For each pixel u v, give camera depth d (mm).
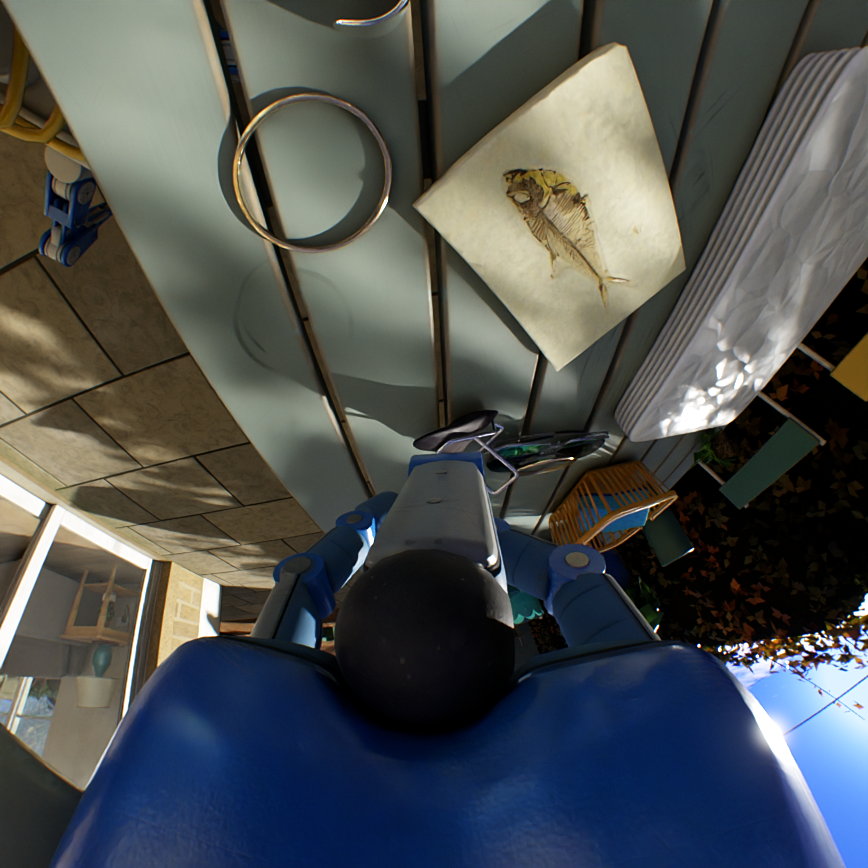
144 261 108
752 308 180
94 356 701
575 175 118
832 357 837
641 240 149
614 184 123
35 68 153
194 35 56
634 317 212
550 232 140
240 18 57
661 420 272
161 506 1328
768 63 78
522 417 270
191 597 1890
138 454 1041
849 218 123
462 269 160
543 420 281
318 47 71
